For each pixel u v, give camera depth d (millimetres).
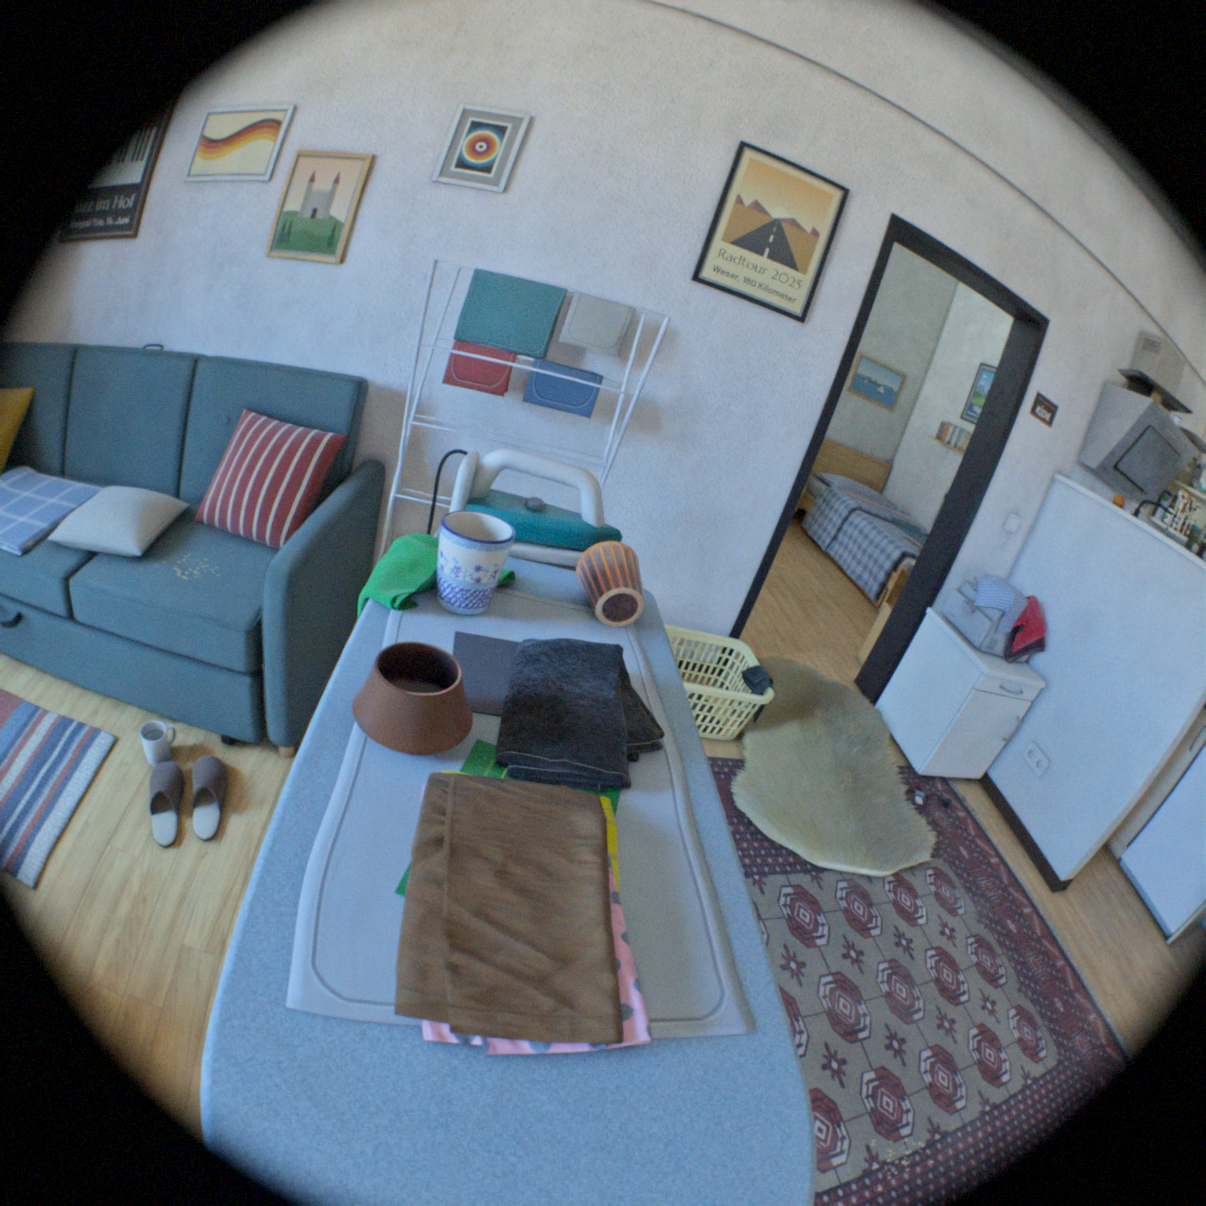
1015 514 2334
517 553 876
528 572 834
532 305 1669
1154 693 1578
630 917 396
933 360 5122
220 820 1173
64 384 1359
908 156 1553
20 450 1381
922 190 1623
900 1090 995
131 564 1202
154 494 1362
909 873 1745
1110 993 1295
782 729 2265
